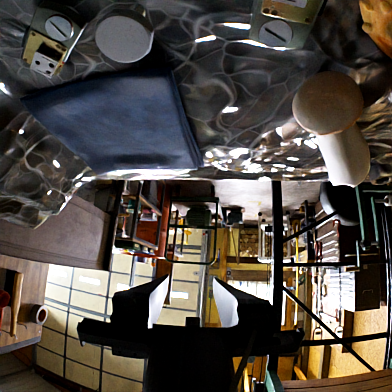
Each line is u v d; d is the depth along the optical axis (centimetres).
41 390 378.8
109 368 424.3
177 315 451.7
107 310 477.2
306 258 286.4
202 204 286.1
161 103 17.2
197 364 10.5
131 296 15.6
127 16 8.2
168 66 14.6
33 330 103.3
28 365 447.8
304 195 288.6
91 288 502.1
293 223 186.6
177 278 481.0
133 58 10.3
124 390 400.5
